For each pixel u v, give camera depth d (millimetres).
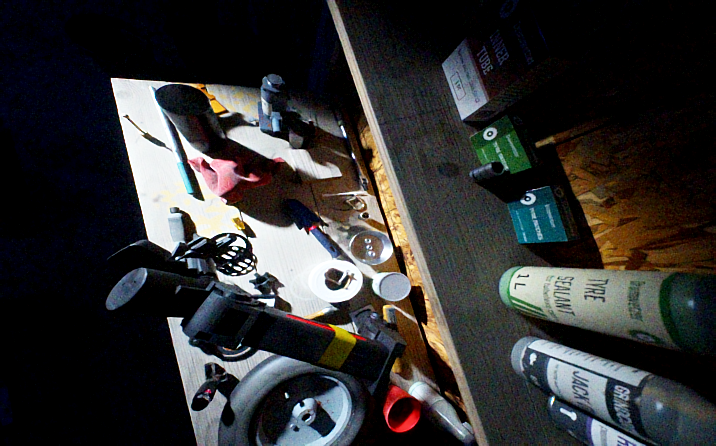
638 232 285
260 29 1541
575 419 286
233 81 1538
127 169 1325
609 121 283
